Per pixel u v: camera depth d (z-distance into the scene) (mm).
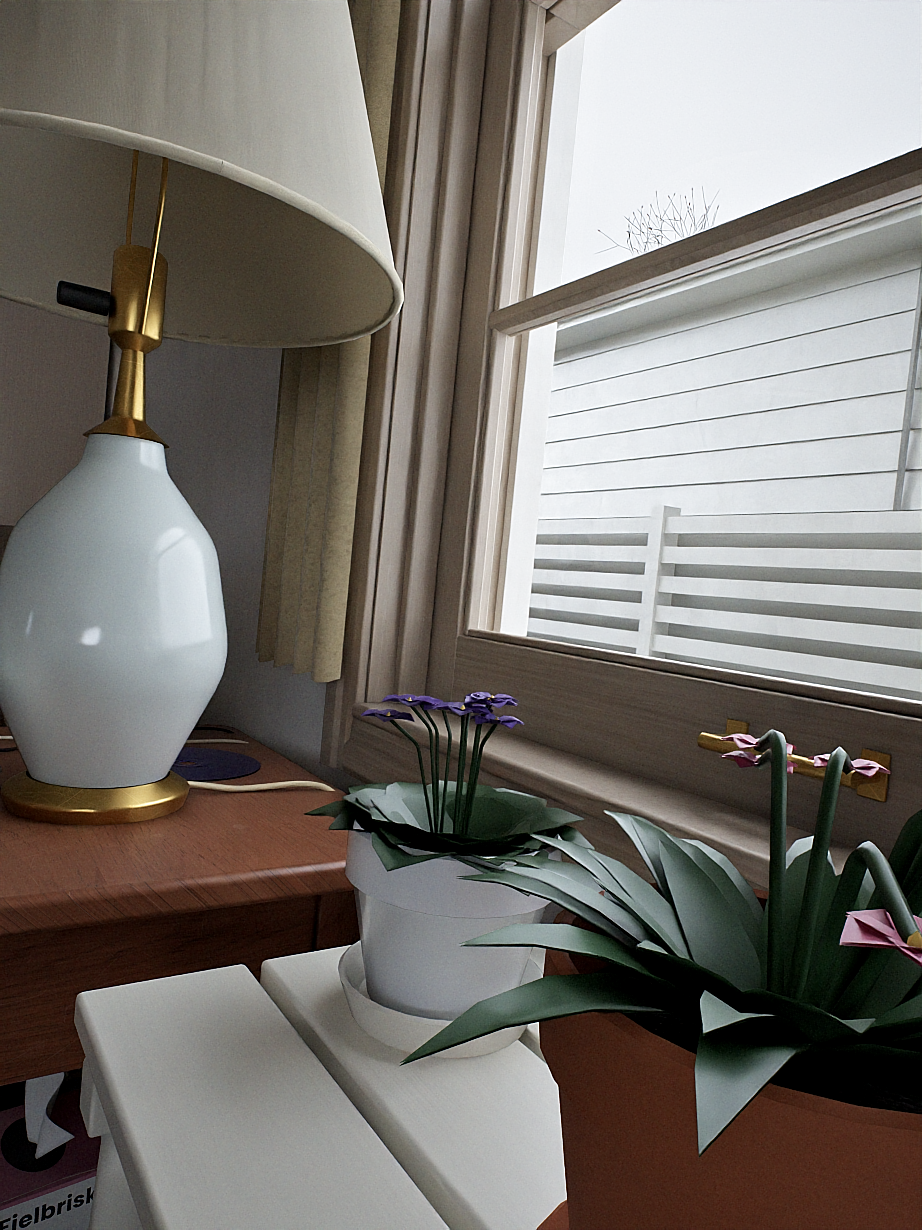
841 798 464
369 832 370
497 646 741
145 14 450
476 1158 300
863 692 471
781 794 244
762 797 506
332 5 551
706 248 572
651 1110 169
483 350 787
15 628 542
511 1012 167
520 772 577
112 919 464
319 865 534
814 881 231
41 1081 672
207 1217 261
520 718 708
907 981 212
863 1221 151
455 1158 299
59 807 560
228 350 1245
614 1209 185
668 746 570
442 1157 299
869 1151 151
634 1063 172
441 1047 156
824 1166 153
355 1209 271
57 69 432
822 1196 153
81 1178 628
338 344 805
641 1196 177
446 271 804
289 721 967
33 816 564
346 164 529
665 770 571
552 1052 200
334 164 522
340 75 547
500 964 370
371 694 813
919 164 450
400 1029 361
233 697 1135
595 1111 181
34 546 550
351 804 420
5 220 689
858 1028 144
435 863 352
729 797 526
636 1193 178
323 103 520
